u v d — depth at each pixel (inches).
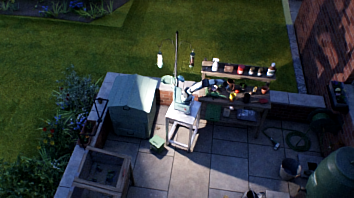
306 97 195.14
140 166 180.95
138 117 178.06
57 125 173.91
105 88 198.66
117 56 254.10
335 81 164.96
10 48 259.82
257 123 189.36
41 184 153.18
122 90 178.76
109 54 255.83
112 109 175.71
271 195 168.03
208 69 172.45
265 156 186.54
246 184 173.97
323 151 186.09
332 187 128.26
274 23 287.96
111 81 203.08
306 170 177.24
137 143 192.08
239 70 167.80
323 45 206.32
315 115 172.56
